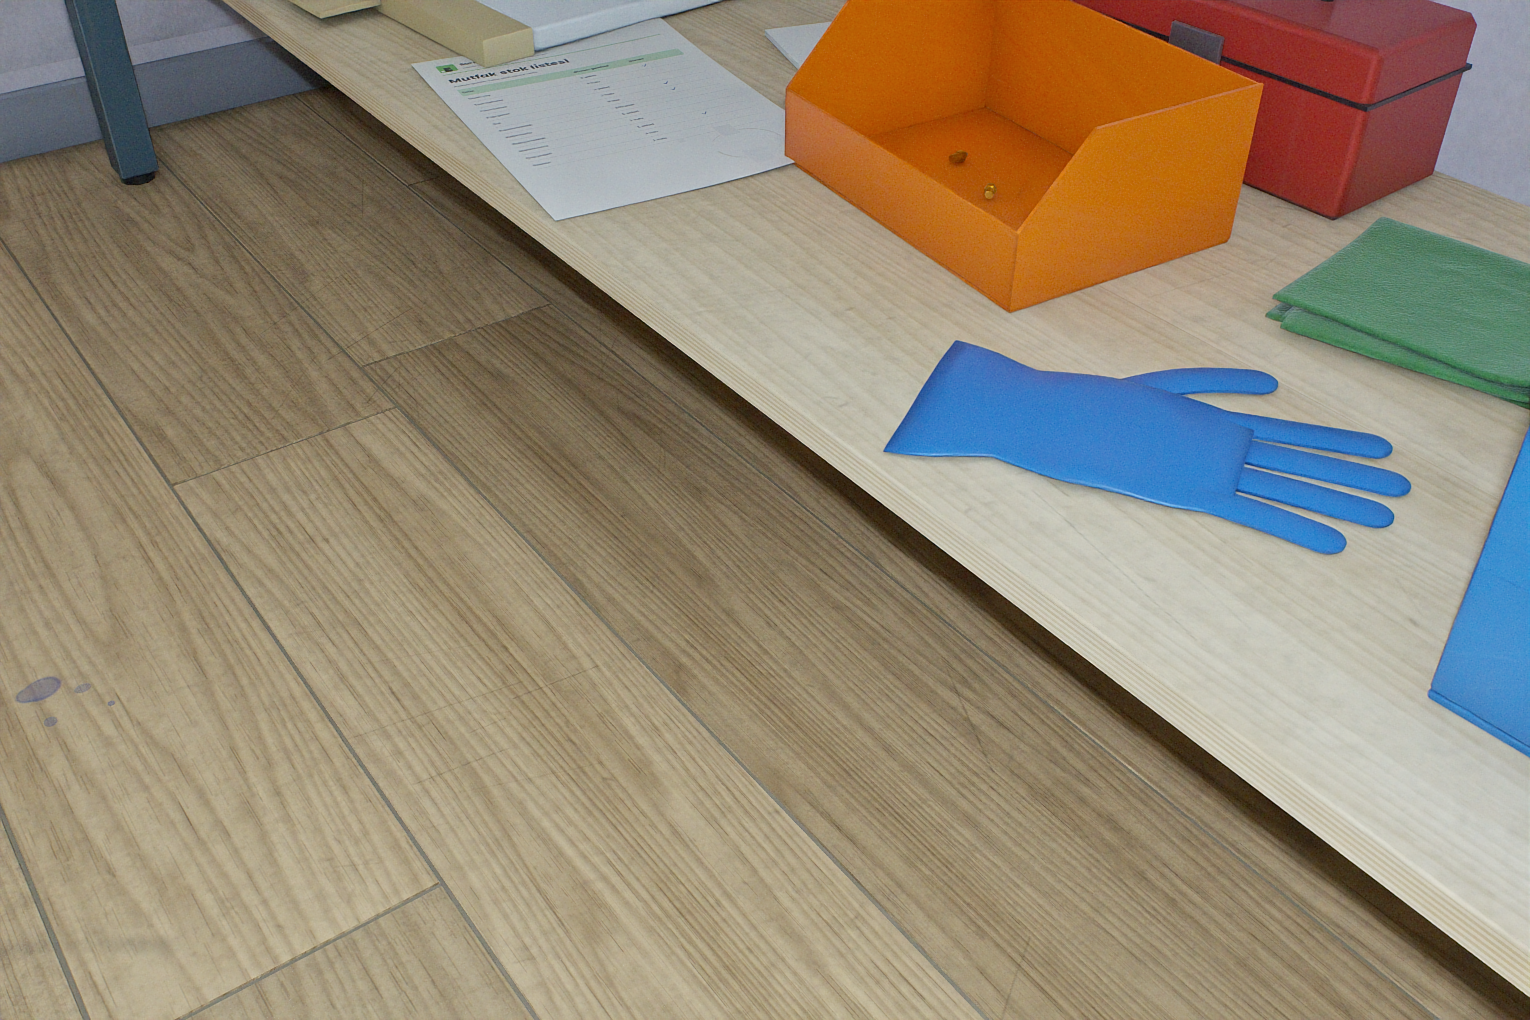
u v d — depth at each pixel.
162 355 1.293
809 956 0.799
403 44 1.171
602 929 0.813
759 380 0.778
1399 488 0.693
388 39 1.180
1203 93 0.878
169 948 0.804
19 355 1.294
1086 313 0.833
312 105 1.740
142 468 1.159
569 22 1.157
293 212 1.516
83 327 1.332
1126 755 0.916
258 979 0.789
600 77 1.113
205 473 1.155
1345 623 0.625
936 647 0.994
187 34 1.674
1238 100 0.836
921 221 0.878
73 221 1.500
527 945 0.805
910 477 0.708
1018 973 0.791
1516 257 0.886
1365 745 0.569
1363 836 0.537
